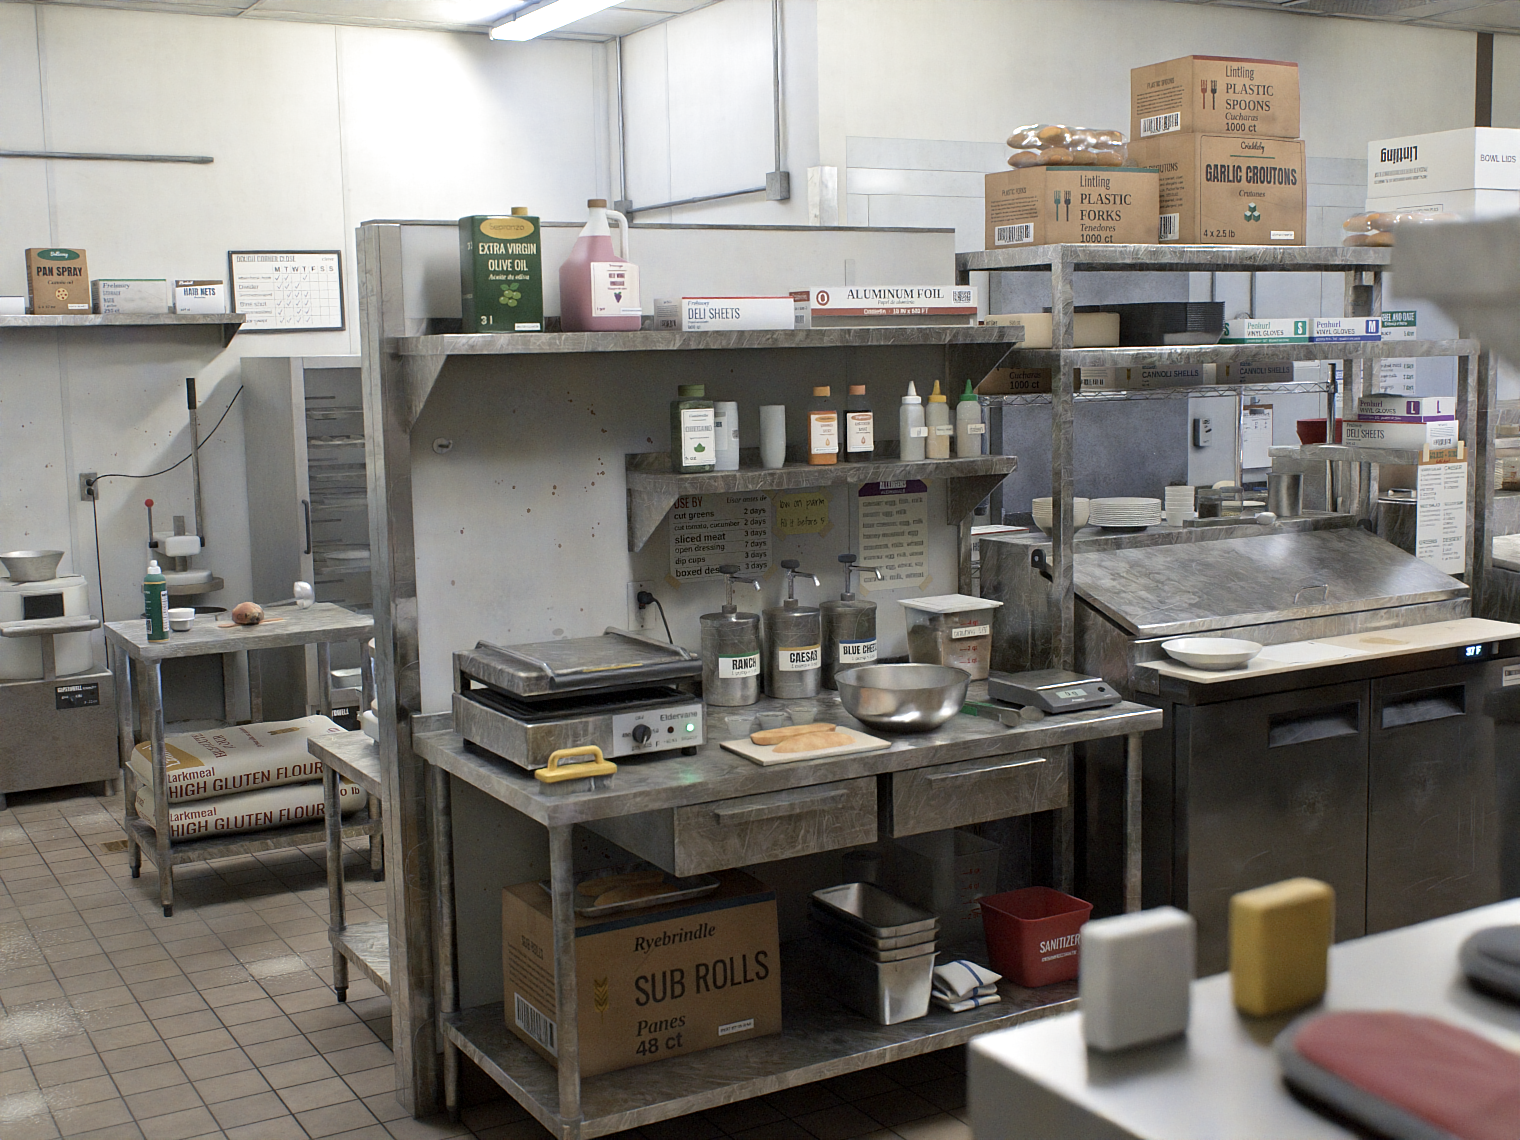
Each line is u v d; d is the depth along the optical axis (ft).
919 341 13.914
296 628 18.915
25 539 24.324
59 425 24.405
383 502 12.937
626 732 11.899
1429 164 17.119
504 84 27.075
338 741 15.521
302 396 23.297
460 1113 13.392
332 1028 15.304
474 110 26.881
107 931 18.023
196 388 25.254
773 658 14.090
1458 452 16.575
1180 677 13.592
